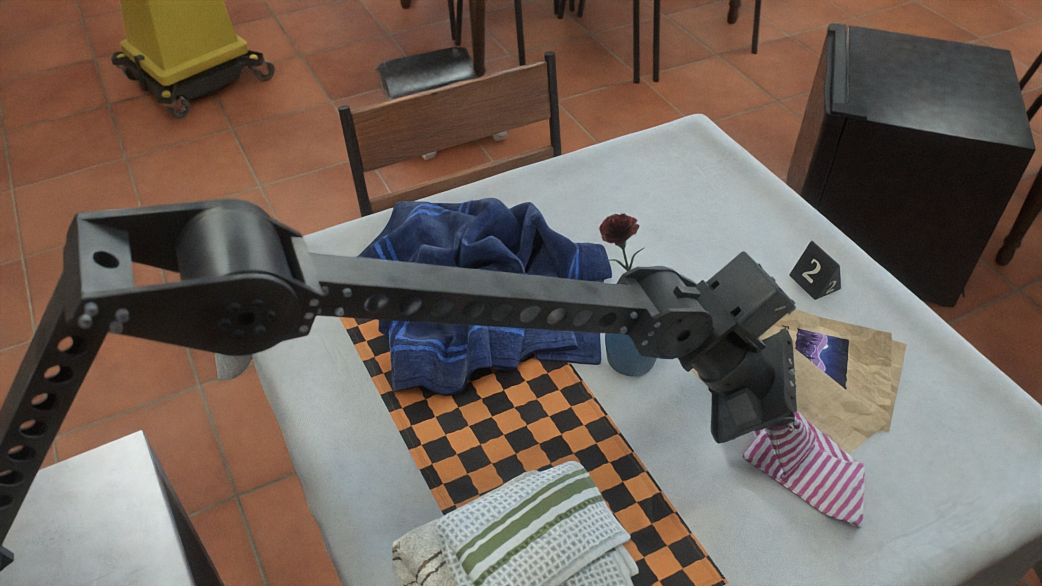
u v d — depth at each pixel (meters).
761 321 0.809
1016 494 0.928
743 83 2.909
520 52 2.627
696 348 0.811
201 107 2.779
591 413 1.006
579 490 0.886
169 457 1.842
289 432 0.987
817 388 1.031
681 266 1.183
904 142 1.885
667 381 1.042
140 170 2.544
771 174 1.316
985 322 2.144
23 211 2.409
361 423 0.994
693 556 0.880
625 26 3.174
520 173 1.309
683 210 1.267
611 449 0.971
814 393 1.026
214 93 2.837
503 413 1.005
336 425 0.988
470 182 1.411
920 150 1.887
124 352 2.047
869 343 1.084
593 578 0.834
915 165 1.916
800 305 1.133
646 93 2.857
